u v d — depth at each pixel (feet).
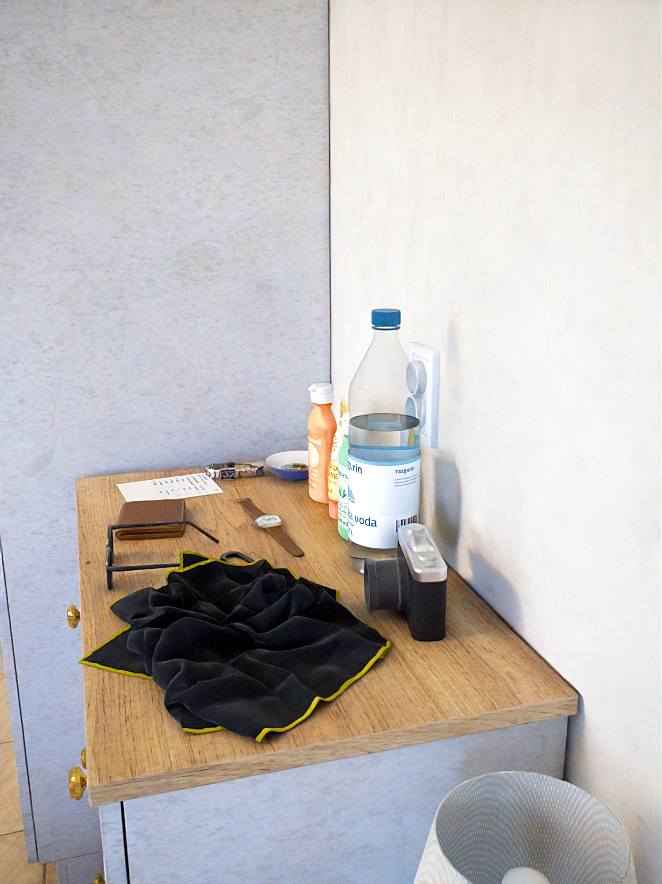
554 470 2.768
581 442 2.604
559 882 2.534
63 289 4.575
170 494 4.453
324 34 4.610
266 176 4.718
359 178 4.351
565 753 2.850
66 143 4.395
